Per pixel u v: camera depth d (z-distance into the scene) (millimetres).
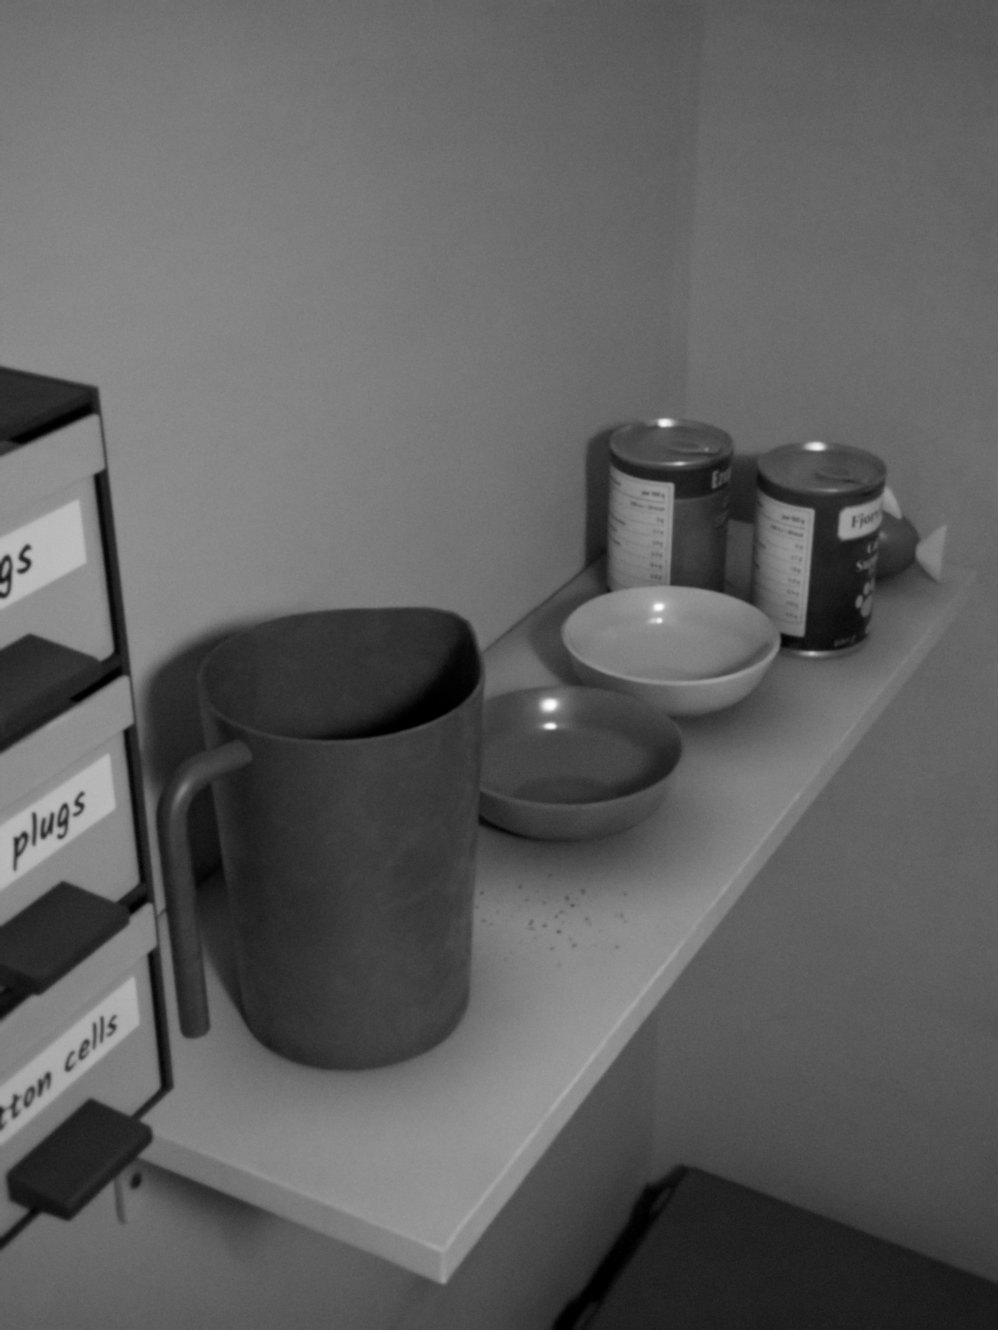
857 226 1222
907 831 1395
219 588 880
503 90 1010
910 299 1225
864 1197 1564
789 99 1209
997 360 1214
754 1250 1512
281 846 739
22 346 729
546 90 1052
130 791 605
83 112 731
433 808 742
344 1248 1159
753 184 1244
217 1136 760
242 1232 1041
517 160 1040
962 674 1319
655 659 1108
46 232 727
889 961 1452
